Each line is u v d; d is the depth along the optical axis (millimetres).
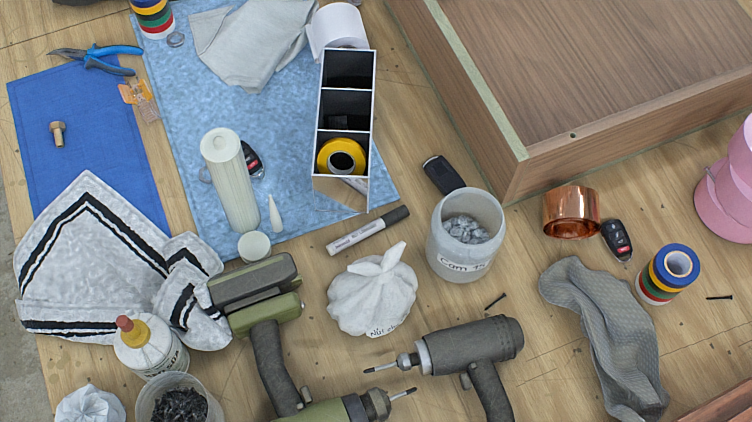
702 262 1081
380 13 1279
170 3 1279
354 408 926
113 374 997
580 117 1169
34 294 1039
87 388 943
